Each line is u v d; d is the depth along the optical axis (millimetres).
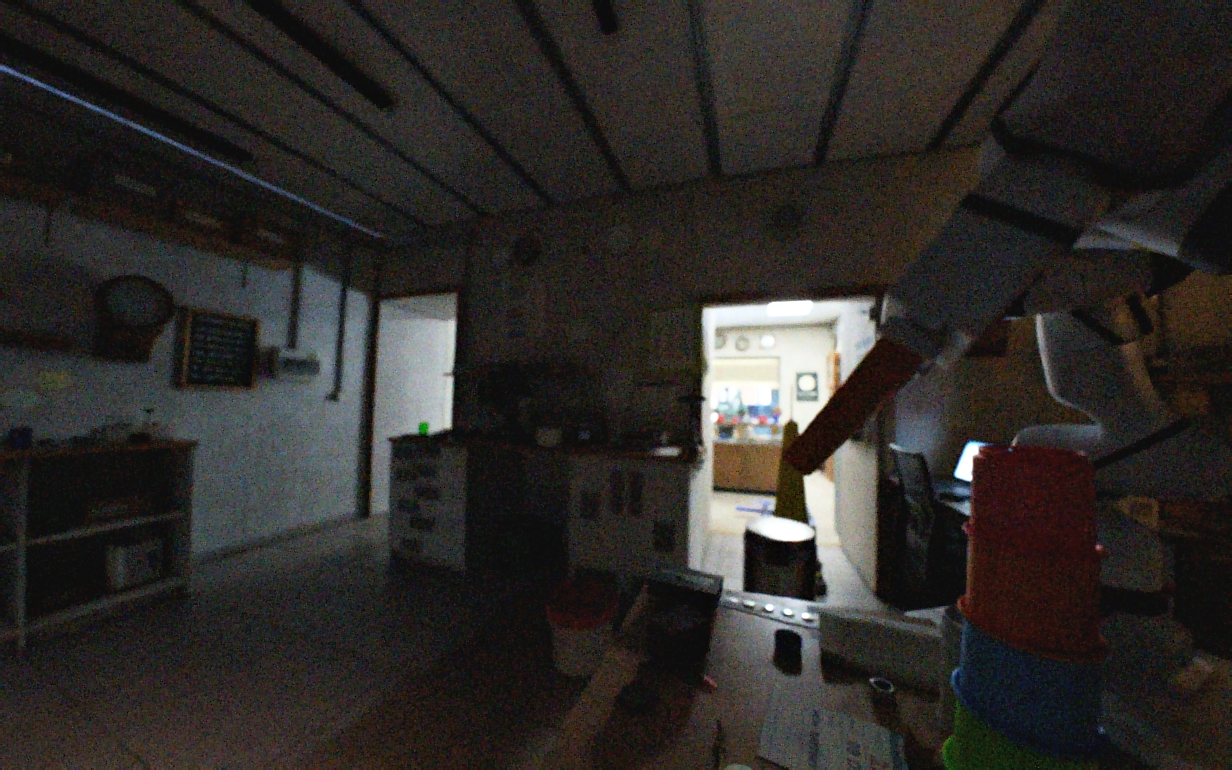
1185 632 497
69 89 1614
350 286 3192
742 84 1731
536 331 2879
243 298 2458
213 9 1318
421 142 2165
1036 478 240
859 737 385
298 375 2740
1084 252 438
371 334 3396
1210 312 1683
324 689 1313
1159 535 1085
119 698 1176
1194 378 1521
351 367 3220
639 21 1438
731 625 599
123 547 1708
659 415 2551
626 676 479
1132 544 497
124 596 1652
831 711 421
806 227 2310
